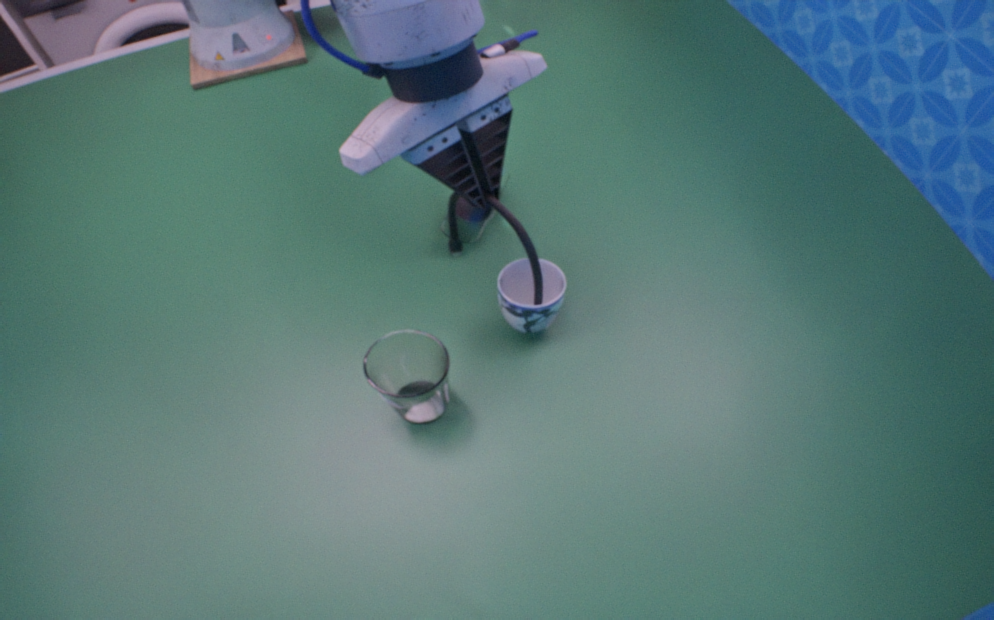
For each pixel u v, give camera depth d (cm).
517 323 57.3
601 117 77.3
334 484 54.2
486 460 55.2
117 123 79.8
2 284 66.1
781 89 80.7
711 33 87.5
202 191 72.3
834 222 68.4
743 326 61.6
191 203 71.3
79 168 75.5
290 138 76.5
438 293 64.1
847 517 51.3
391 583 49.7
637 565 50.1
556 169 72.7
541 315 55.3
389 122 37.7
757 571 49.3
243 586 49.4
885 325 61.3
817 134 76.0
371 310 63.2
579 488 53.7
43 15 132.4
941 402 56.6
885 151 74.4
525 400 58.0
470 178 45.8
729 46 85.8
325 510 53.0
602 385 58.6
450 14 32.7
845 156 74.0
